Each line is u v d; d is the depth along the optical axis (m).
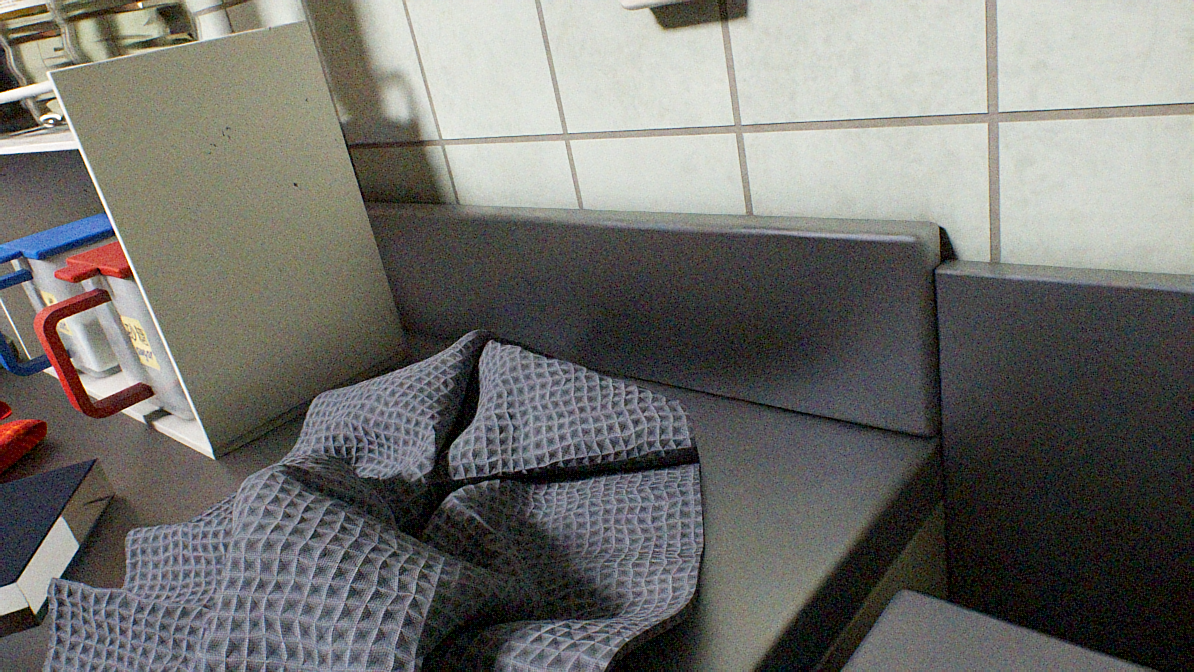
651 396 0.339
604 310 0.422
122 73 0.385
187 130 0.409
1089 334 0.278
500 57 0.424
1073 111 0.266
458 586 0.222
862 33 0.299
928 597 0.257
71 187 0.665
